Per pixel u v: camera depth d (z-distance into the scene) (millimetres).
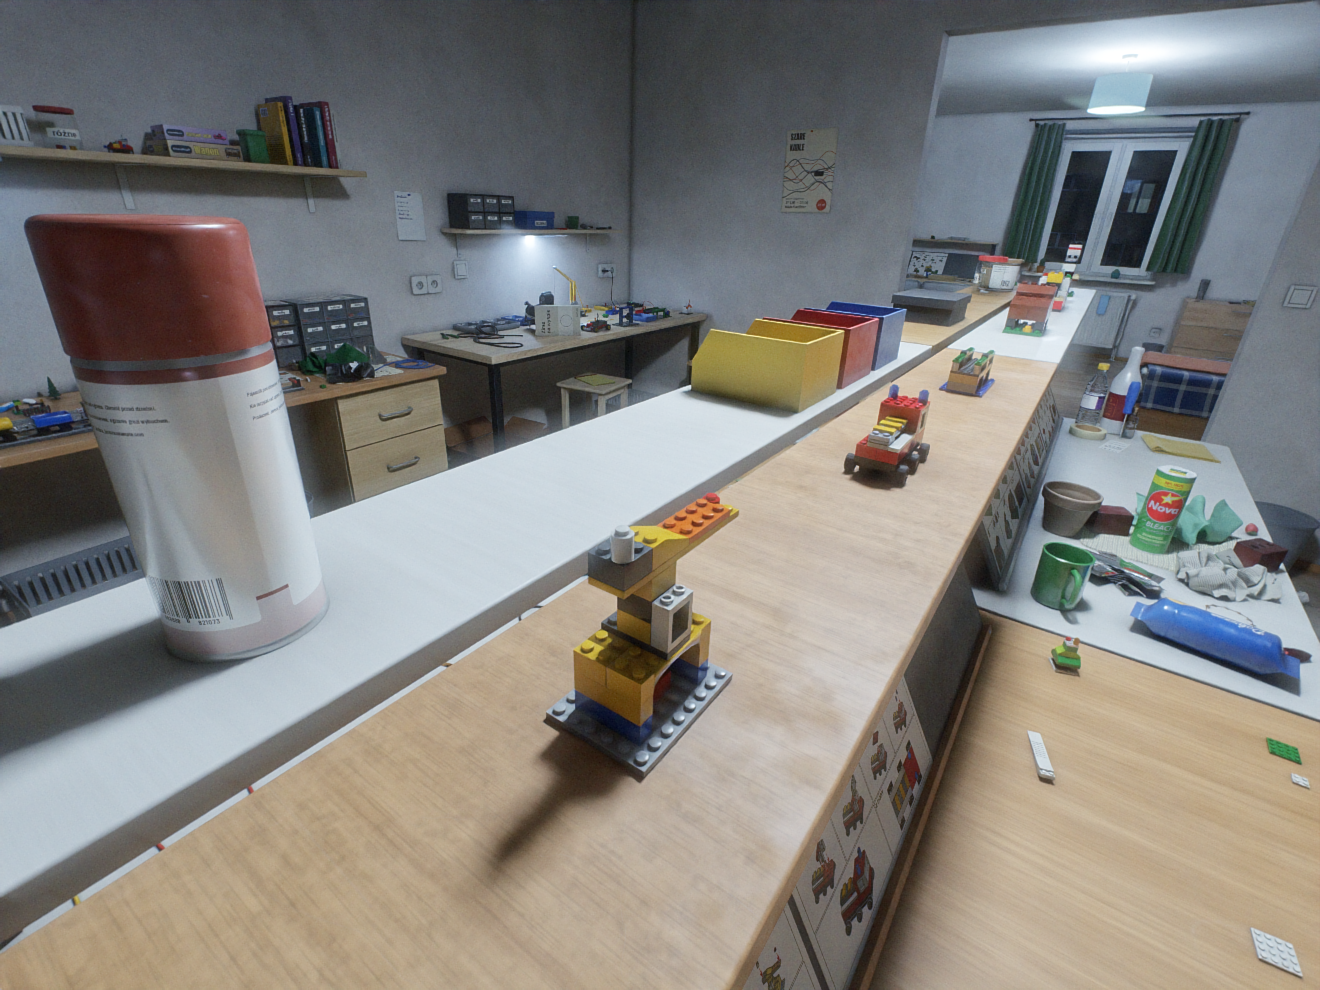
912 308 1223
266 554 259
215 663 263
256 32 2252
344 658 269
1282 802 743
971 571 1215
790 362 618
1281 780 773
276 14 2288
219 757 219
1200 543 1352
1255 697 913
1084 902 624
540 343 2988
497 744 230
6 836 189
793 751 232
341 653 272
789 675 270
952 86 5805
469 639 304
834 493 451
